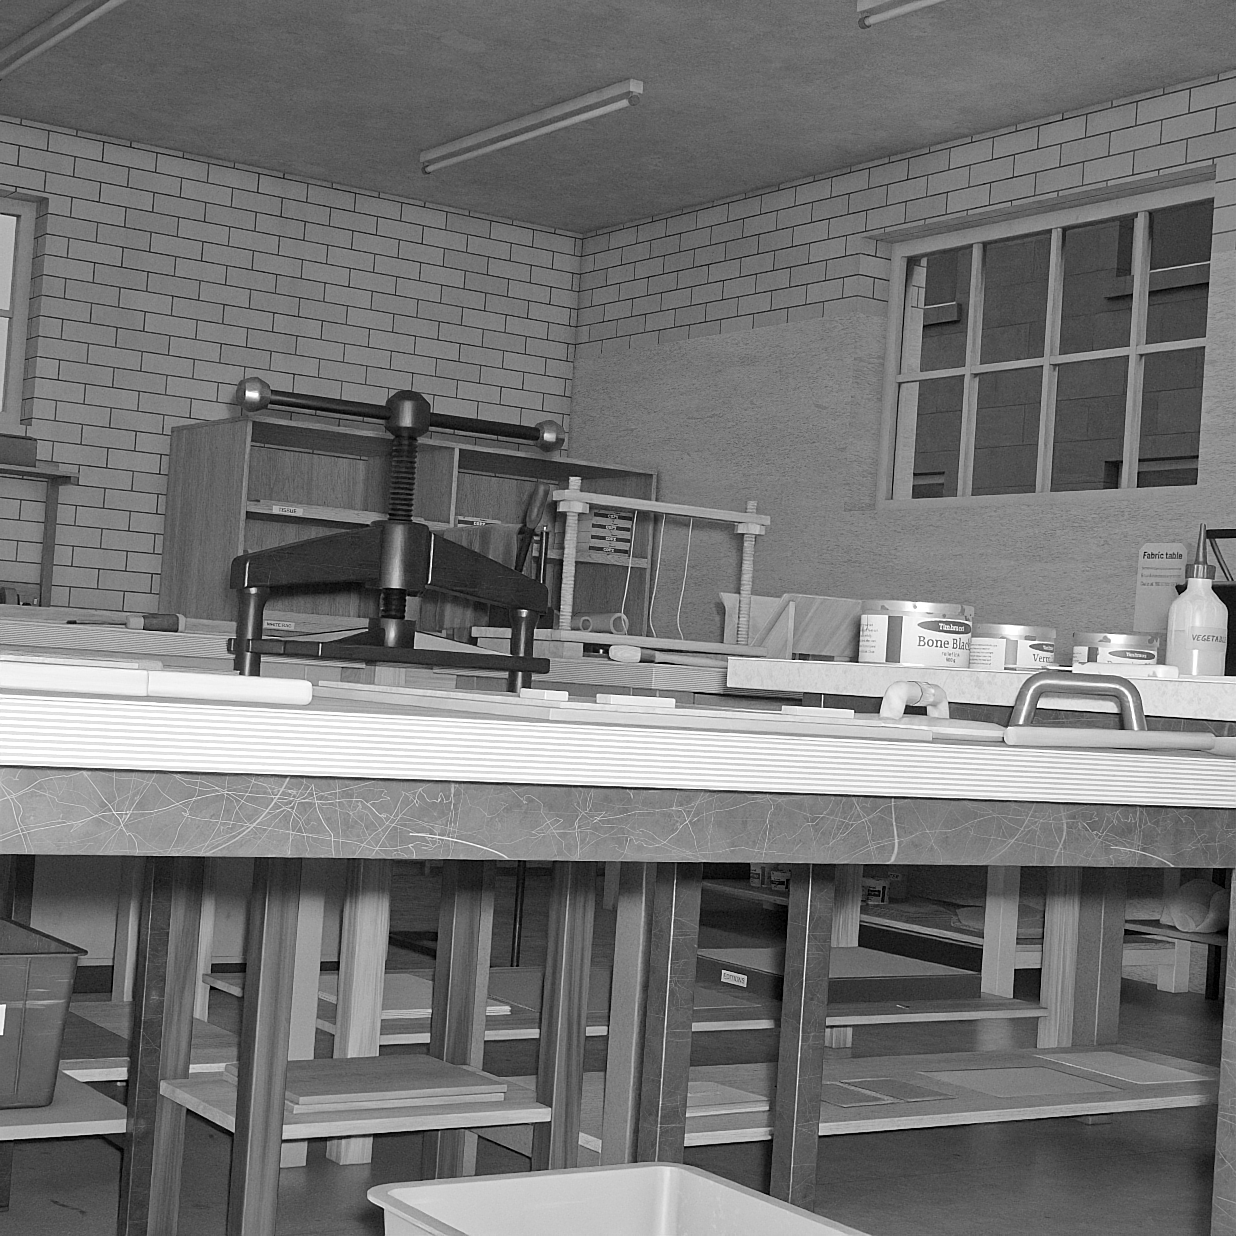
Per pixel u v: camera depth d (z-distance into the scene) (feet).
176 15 23.565
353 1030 12.179
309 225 31.096
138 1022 9.201
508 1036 12.865
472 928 11.242
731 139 27.268
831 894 6.371
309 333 31.120
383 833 3.220
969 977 15.587
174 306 29.966
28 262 29.338
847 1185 12.509
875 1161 13.208
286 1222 10.843
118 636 11.305
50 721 2.765
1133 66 23.049
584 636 11.582
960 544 25.952
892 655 6.266
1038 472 25.729
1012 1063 13.834
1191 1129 14.931
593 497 11.669
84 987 17.528
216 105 27.322
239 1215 9.406
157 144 29.653
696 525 30.563
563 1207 5.386
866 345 28.022
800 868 6.367
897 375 28.024
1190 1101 13.098
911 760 3.585
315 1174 11.896
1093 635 6.785
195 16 23.554
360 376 31.588
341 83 25.880
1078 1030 14.988
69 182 29.105
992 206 25.914
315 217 31.147
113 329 29.479
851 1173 12.830
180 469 29.556
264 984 9.414
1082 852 4.043
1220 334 22.819
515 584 10.755
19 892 10.697
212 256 30.270
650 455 31.667
